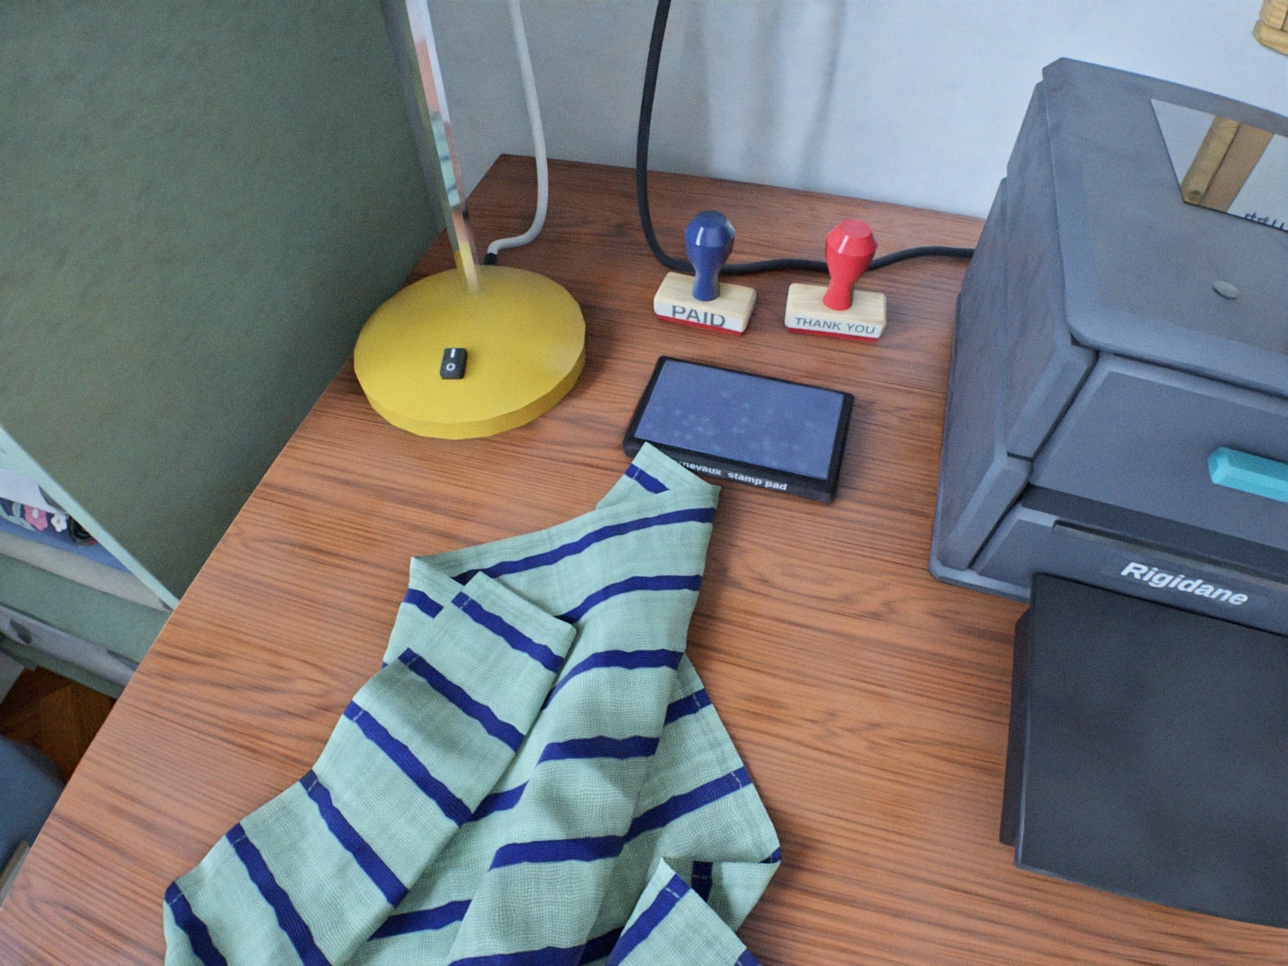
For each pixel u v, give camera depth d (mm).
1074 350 191
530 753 260
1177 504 216
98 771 260
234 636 295
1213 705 228
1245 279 190
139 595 617
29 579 675
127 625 643
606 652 263
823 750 261
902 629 288
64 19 252
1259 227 205
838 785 253
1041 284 224
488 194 483
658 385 355
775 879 236
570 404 366
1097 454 213
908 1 387
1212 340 176
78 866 239
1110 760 220
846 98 443
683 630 279
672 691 269
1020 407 217
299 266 440
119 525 346
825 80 438
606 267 431
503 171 500
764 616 293
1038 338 214
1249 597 235
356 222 485
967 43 395
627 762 245
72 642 801
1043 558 259
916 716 266
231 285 388
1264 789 210
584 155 529
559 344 366
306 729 271
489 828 247
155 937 226
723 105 470
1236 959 207
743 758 260
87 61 269
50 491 317
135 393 340
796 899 232
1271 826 203
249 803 254
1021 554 261
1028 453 223
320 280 463
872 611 293
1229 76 357
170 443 369
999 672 275
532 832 224
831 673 278
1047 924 222
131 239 317
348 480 342
